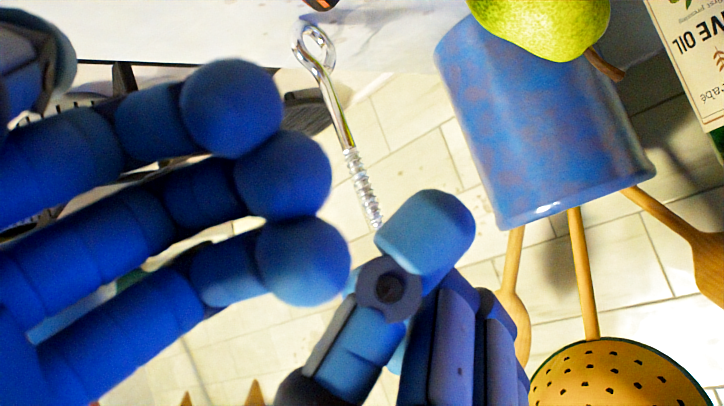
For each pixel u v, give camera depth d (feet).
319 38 0.919
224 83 0.232
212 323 3.215
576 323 1.532
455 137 1.732
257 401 2.884
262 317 2.784
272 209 0.251
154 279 0.312
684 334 1.326
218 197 0.300
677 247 1.306
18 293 0.261
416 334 0.360
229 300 0.316
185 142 0.287
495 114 1.098
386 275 0.338
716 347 1.279
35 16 0.300
